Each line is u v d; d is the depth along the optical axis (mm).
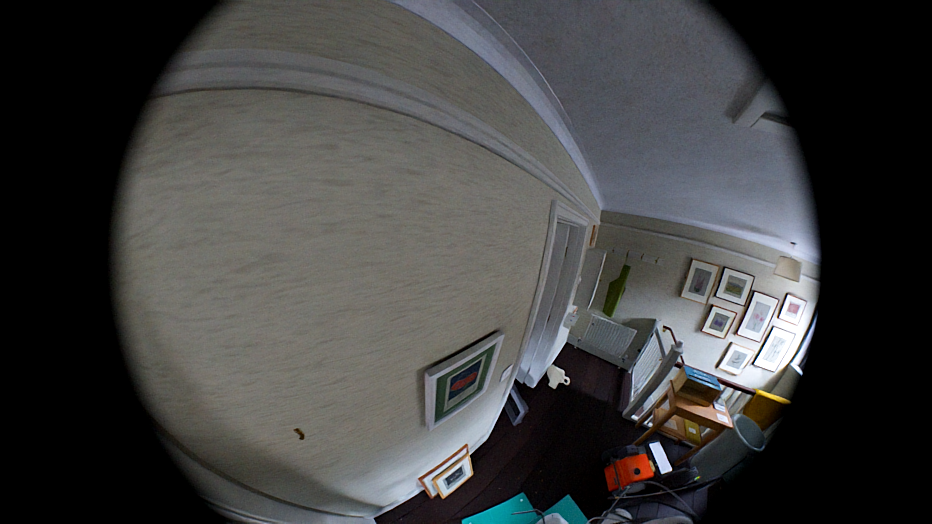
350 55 115
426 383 341
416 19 134
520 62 264
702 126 167
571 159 700
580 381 1695
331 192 169
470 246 356
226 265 94
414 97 179
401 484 447
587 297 1564
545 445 990
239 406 89
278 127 102
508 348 665
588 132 509
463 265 356
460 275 357
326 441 198
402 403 329
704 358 845
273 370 140
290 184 133
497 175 360
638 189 930
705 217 787
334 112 138
